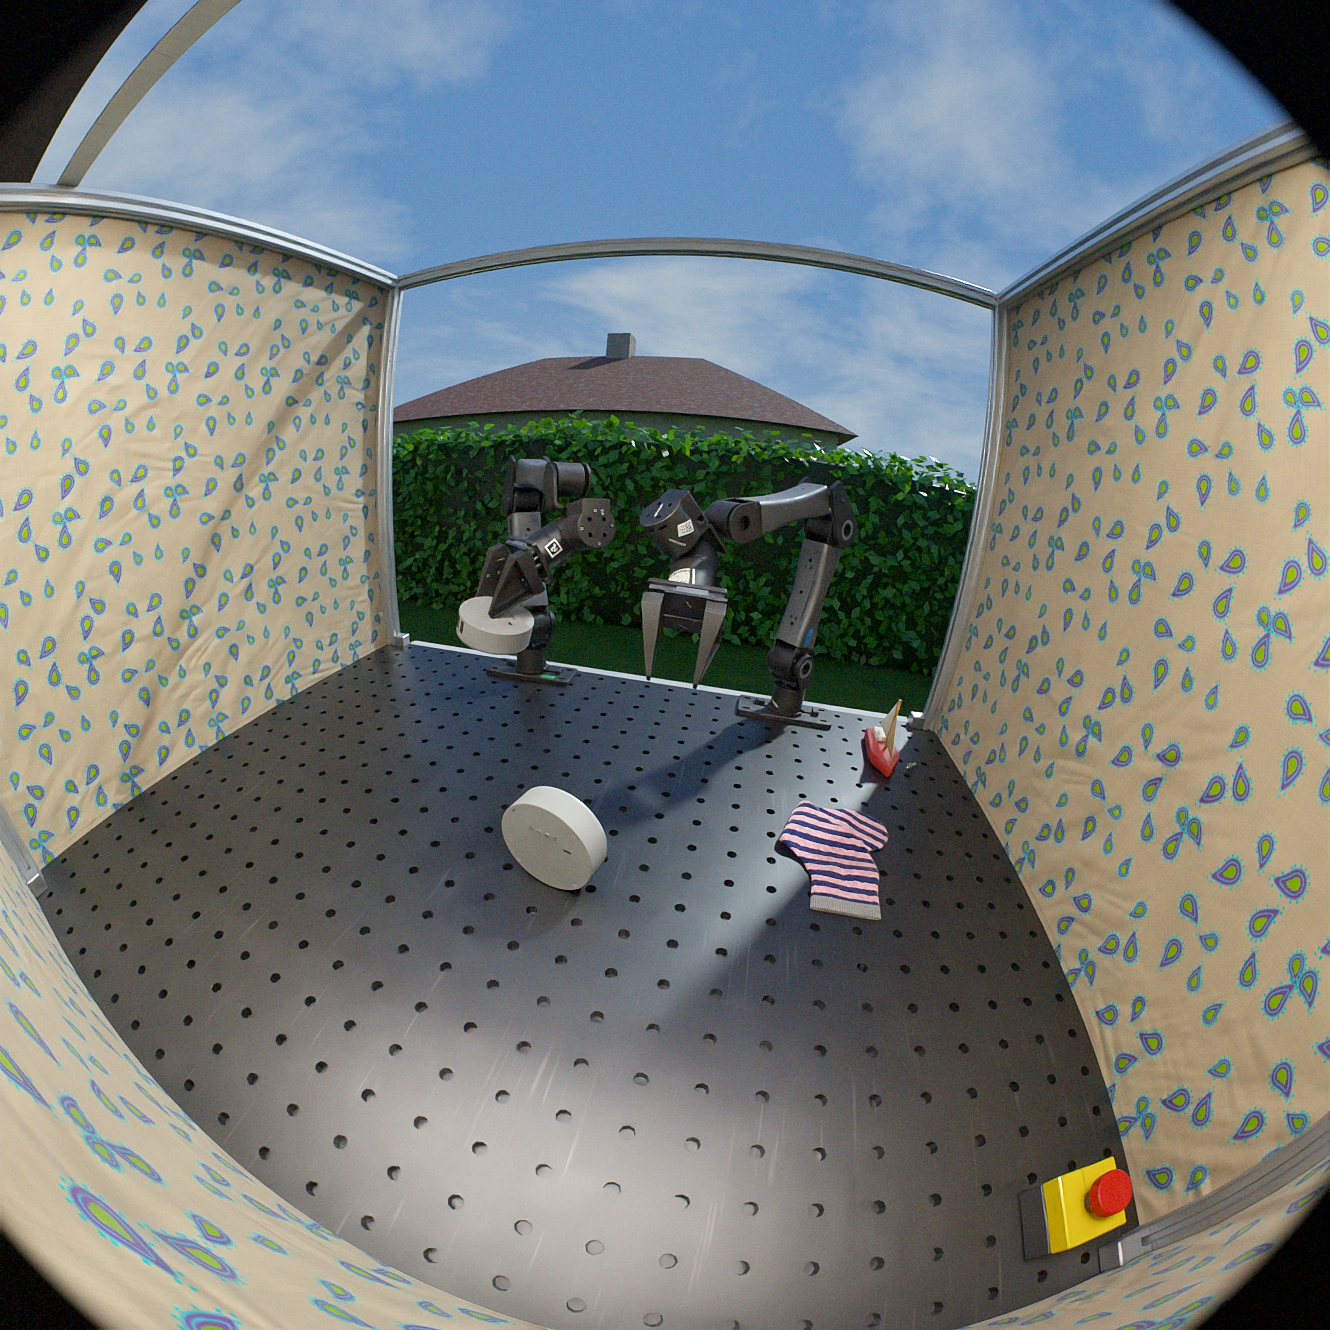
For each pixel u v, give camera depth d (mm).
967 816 636
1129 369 303
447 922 425
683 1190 209
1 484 168
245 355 503
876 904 477
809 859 550
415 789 616
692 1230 178
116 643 409
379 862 482
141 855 366
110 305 224
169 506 462
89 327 209
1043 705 531
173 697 527
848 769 756
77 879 280
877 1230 158
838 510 740
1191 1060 123
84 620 348
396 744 712
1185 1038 143
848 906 476
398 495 4329
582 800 641
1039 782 511
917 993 365
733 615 4002
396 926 406
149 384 352
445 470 4129
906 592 3668
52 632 295
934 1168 196
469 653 1092
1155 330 236
